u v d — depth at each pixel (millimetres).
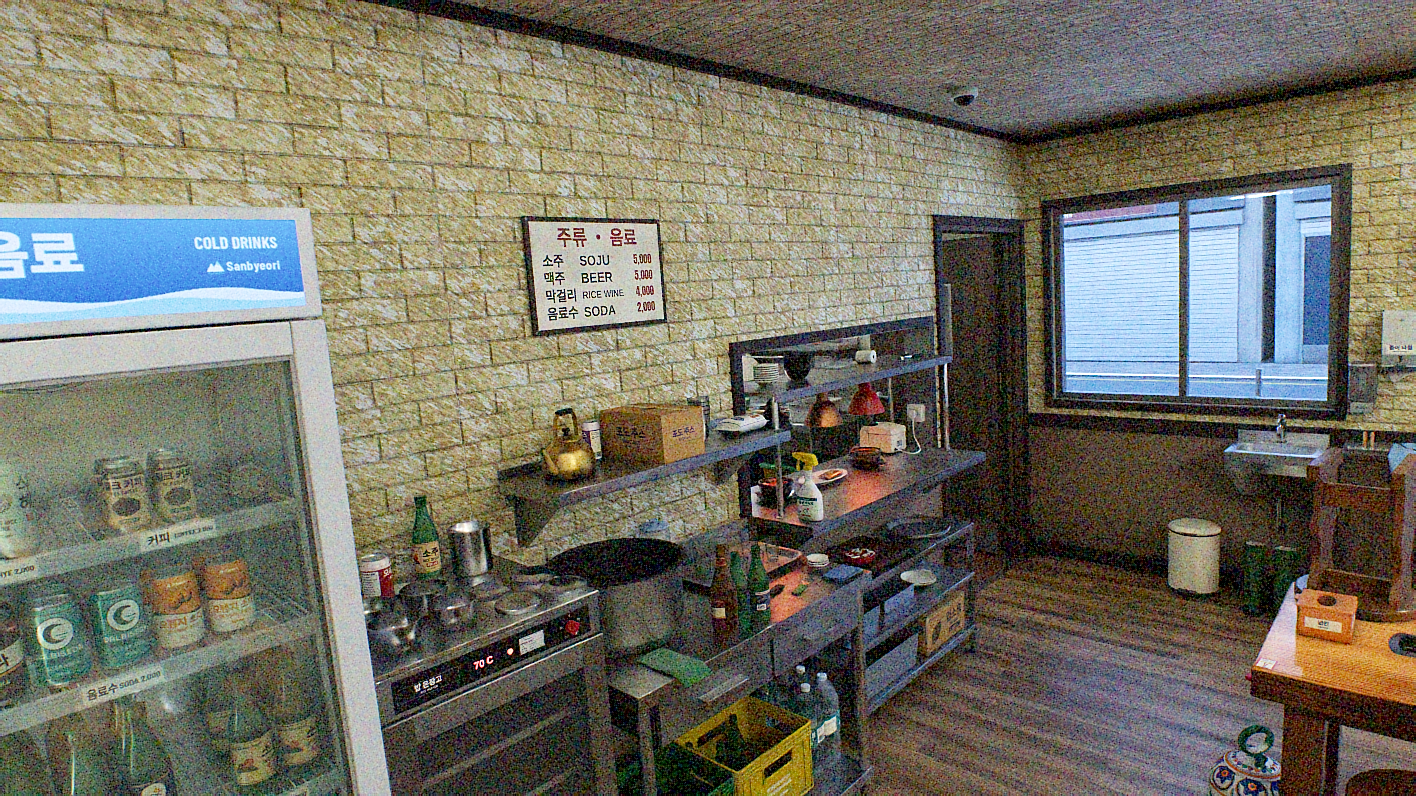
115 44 1514
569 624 1713
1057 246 4642
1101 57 2956
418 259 1987
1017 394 4749
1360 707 1825
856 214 3401
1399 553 2136
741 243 2873
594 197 2390
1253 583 3791
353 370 1880
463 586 1864
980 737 2994
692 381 2716
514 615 1665
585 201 2358
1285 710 1990
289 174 1757
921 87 3259
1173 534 4144
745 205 2889
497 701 1598
